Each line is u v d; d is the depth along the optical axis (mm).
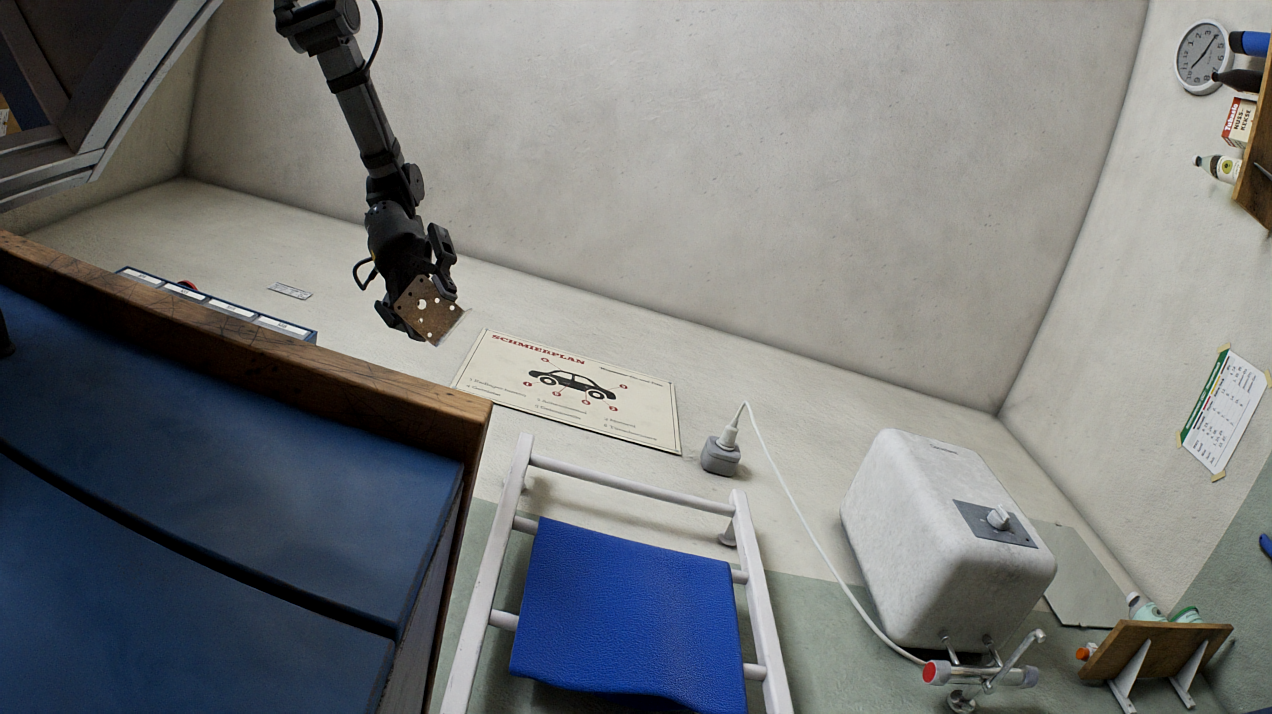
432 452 442
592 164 2078
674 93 1998
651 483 1307
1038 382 2201
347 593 304
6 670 162
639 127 2037
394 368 1389
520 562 986
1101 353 1890
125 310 410
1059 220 2119
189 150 2020
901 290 2222
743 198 2116
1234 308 1330
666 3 1894
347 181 2085
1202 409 1383
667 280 2214
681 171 2086
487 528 1033
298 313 1456
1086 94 1947
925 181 2084
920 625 970
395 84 1974
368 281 868
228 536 302
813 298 2234
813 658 964
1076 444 1902
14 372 320
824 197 2112
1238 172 1228
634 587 879
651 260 2191
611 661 744
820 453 1651
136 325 414
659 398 1652
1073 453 1904
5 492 240
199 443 355
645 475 1327
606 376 1673
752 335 2281
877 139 2039
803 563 1199
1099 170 2045
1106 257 1956
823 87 1983
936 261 2183
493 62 1956
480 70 1964
